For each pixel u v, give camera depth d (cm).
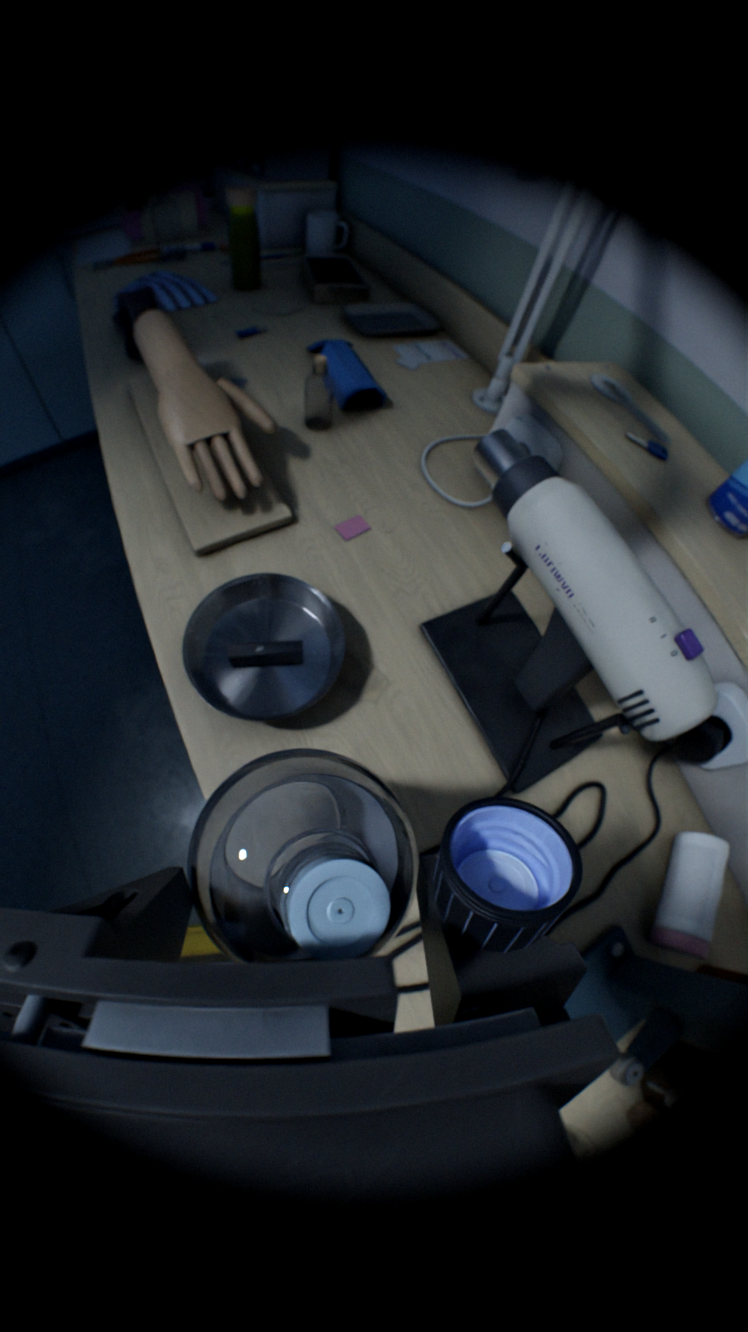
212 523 43.5
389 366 62.1
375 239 71.7
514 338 51.0
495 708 40.1
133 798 110.7
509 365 54.0
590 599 25.2
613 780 40.0
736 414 36.2
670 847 38.0
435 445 55.2
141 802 110.7
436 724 39.9
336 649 38.5
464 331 65.7
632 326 41.8
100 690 120.7
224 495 40.3
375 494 50.0
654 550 35.5
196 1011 5.5
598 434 36.5
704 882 31.4
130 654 126.3
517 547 29.7
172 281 65.2
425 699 40.7
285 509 45.4
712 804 38.2
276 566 44.3
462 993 7.7
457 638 42.5
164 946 9.1
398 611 44.1
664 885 34.9
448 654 41.7
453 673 41.0
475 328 63.1
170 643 39.5
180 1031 5.2
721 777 36.3
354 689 40.2
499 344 60.6
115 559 138.4
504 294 56.1
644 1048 21.9
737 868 36.6
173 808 111.4
